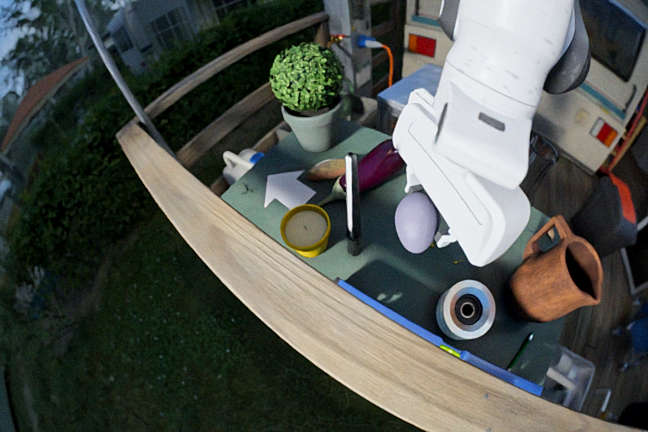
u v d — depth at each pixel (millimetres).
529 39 82
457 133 125
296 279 272
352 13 1036
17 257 821
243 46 831
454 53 137
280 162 610
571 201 1158
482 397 162
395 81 2150
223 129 975
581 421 81
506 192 162
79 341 1412
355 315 241
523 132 121
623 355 425
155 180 412
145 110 650
